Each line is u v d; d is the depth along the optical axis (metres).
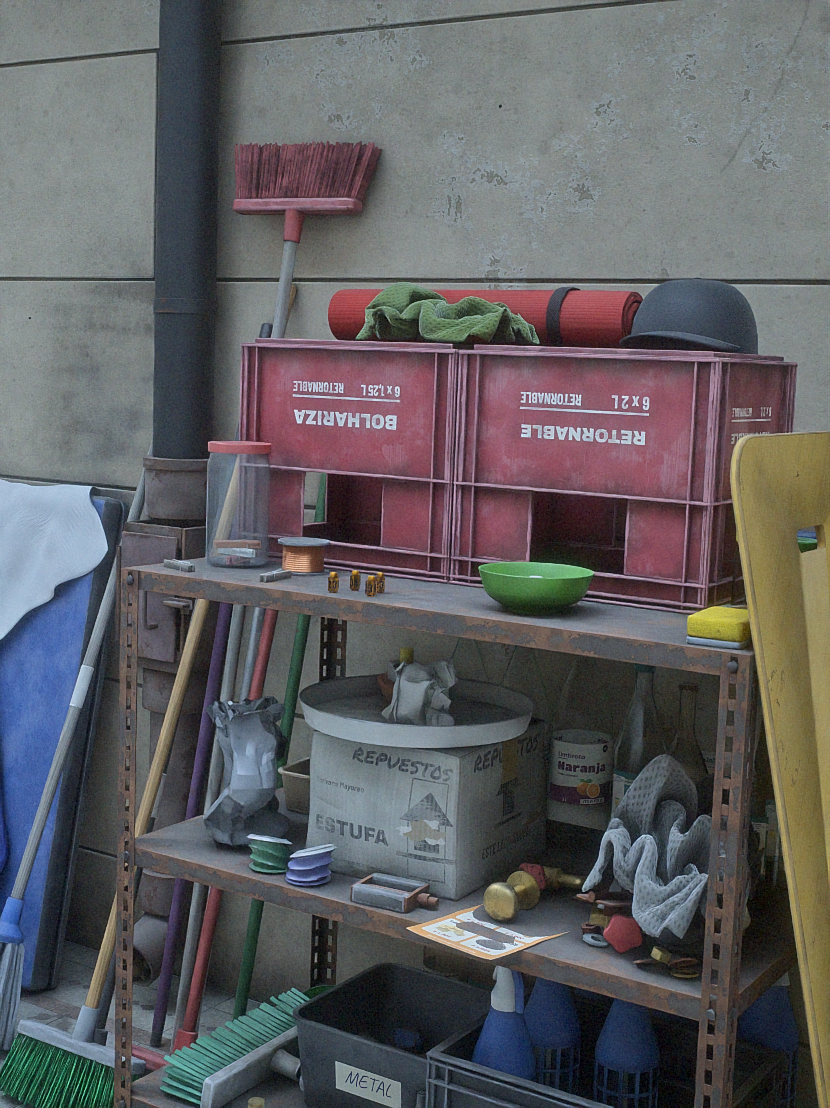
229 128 2.959
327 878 2.250
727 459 2.129
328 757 2.283
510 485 2.245
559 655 2.666
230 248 2.981
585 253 2.577
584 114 2.558
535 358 2.206
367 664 2.887
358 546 2.387
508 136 2.637
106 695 3.258
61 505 3.142
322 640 2.802
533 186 2.619
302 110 2.864
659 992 1.916
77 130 3.171
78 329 3.215
